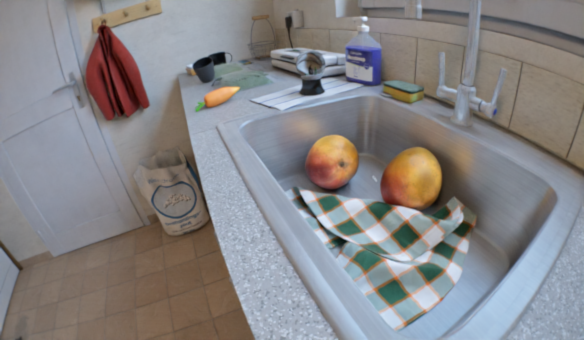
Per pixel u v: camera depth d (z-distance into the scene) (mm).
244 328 1019
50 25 804
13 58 750
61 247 1334
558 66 301
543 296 162
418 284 370
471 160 438
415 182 453
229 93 686
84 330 925
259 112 592
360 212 506
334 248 468
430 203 471
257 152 598
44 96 948
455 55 515
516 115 421
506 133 438
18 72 801
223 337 981
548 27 335
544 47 314
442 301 345
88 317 995
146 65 1184
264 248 264
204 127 561
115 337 927
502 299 173
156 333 976
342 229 493
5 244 1074
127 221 1523
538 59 336
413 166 464
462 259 401
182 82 1069
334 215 520
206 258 1370
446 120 494
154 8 1043
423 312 334
